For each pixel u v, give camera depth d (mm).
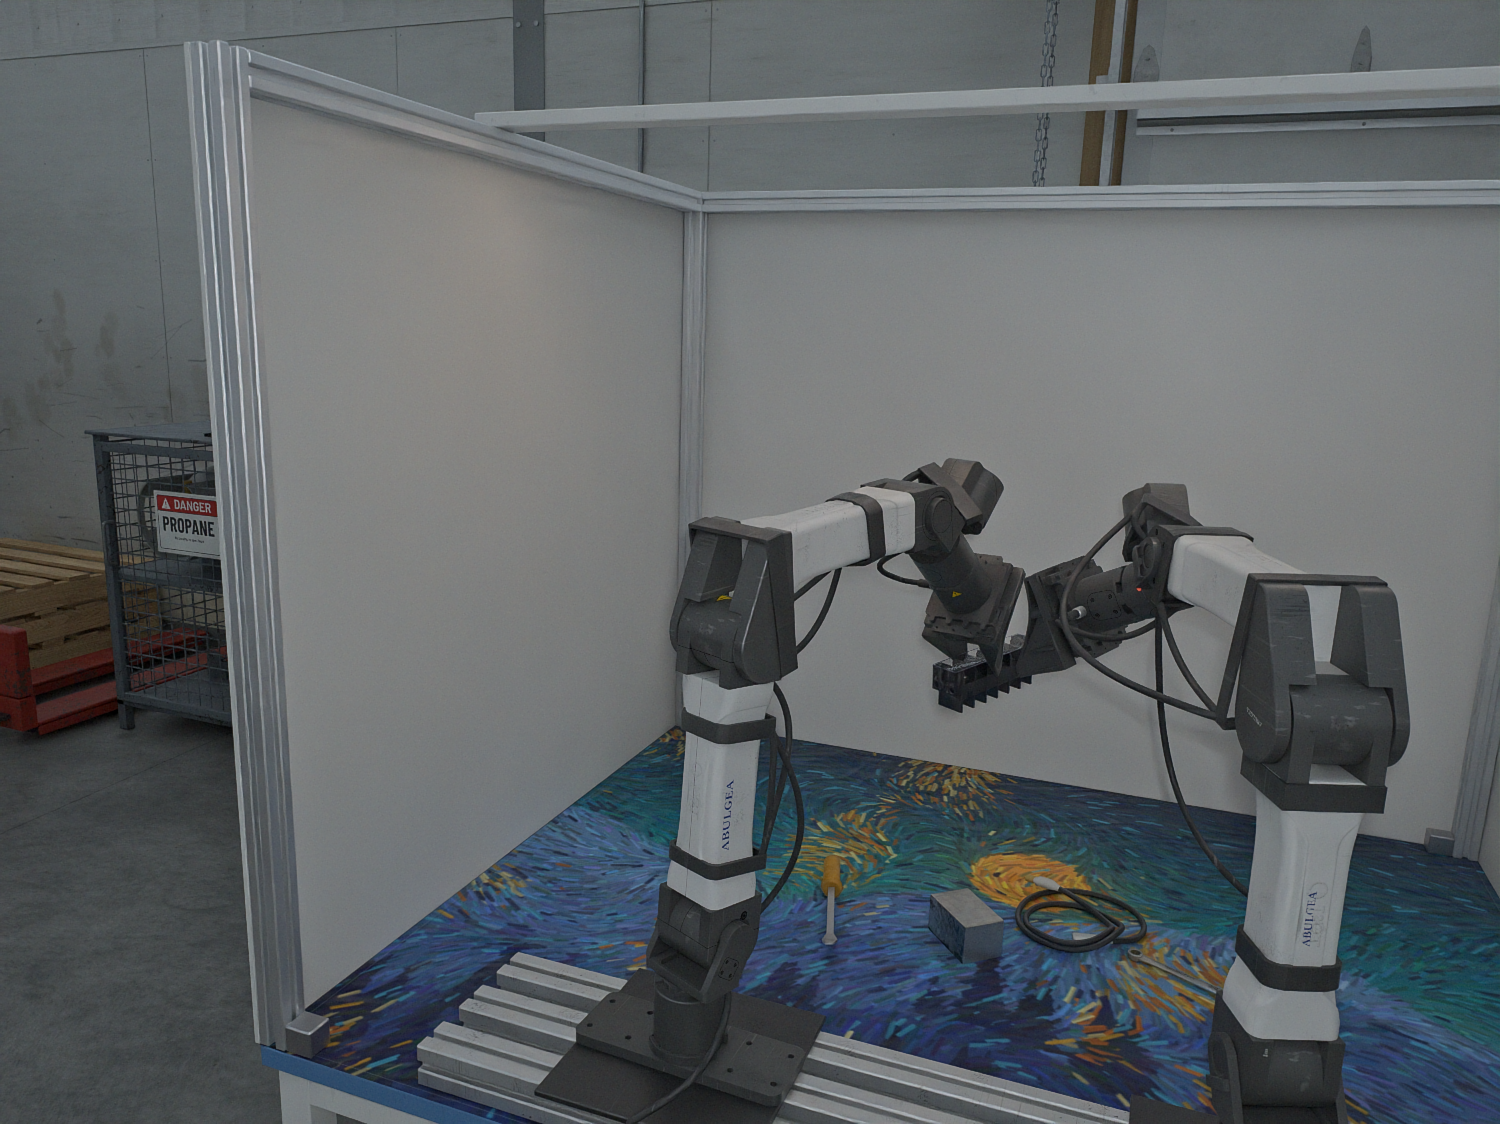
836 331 1693
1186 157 2955
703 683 909
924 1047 1060
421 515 1180
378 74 3927
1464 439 1421
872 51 3285
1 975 2369
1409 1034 1103
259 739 961
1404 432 1444
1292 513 1510
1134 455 1570
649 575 1733
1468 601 1453
